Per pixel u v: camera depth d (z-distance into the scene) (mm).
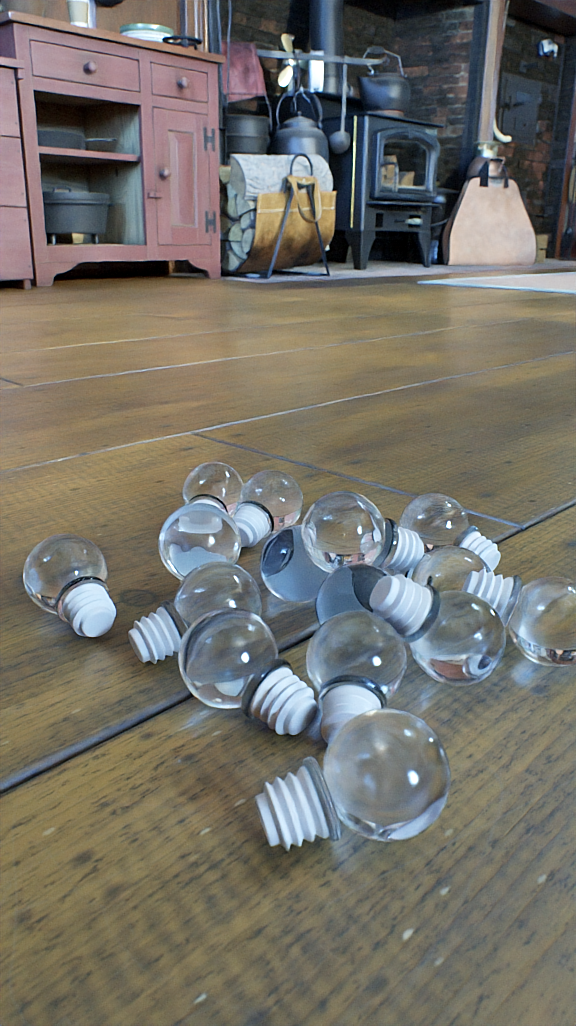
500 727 305
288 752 289
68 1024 189
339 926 217
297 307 1935
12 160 2195
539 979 203
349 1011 193
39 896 225
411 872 236
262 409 840
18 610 393
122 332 1429
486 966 206
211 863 238
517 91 5176
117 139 2712
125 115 2653
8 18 2198
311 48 3932
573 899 227
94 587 366
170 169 2715
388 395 920
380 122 3634
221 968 204
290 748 291
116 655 353
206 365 1102
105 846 244
